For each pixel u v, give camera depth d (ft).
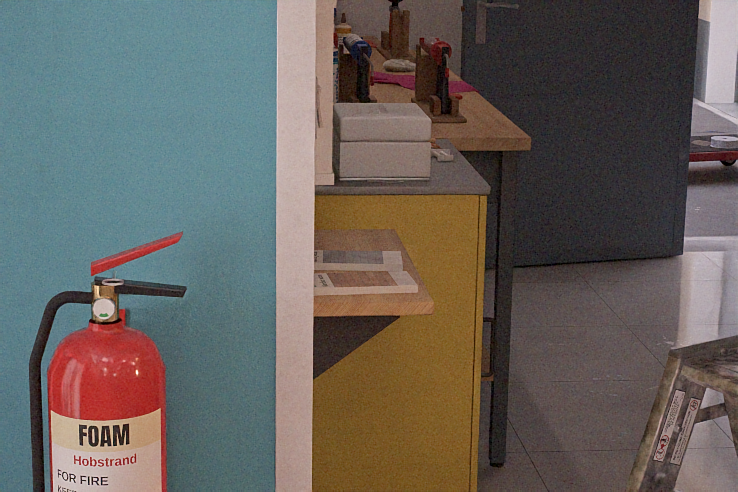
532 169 20.813
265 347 6.939
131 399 6.371
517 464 14.217
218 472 7.049
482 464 14.201
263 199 6.785
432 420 11.759
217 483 7.061
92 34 6.548
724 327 18.541
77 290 6.791
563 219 21.119
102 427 6.357
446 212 11.402
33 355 6.469
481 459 14.319
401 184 11.365
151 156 6.691
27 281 6.759
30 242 6.721
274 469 7.074
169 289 6.467
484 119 14.280
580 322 18.633
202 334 6.895
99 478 6.407
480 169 13.622
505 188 13.549
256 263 6.847
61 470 6.462
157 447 6.522
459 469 11.873
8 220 6.690
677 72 21.151
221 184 6.751
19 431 6.908
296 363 6.958
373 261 9.799
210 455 7.027
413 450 11.798
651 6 20.814
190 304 6.858
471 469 11.890
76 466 6.413
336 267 9.747
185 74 6.627
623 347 17.704
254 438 7.031
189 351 6.906
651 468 8.996
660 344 17.840
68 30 6.534
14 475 6.952
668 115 21.255
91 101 6.611
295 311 6.903
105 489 6.419
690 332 18.318
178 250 6.797
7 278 6.746
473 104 15.144
